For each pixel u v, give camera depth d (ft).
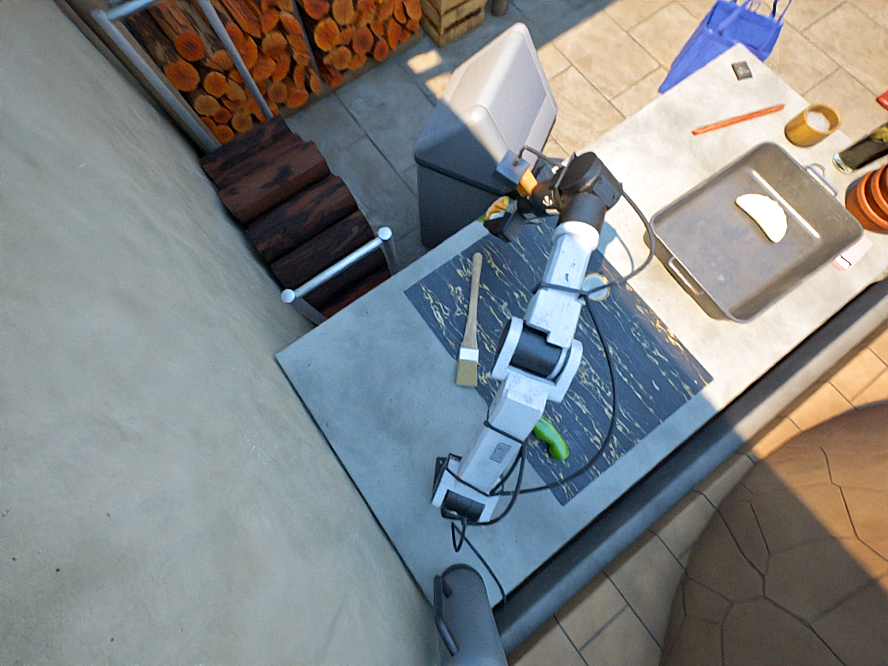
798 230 2.599
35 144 1.454
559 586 2.079
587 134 6.055
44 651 0.551
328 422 2.268
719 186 2.674
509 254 2.531
